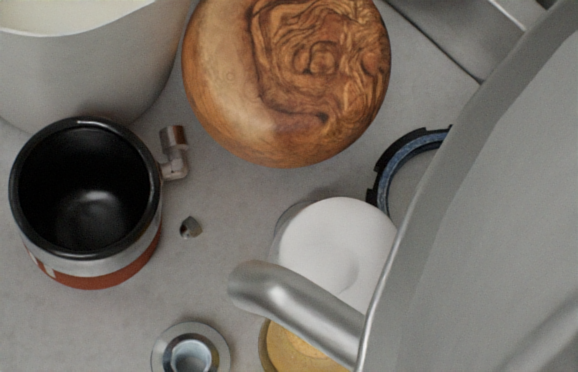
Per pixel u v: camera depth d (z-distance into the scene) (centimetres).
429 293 36.1
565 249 49.2
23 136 99.6
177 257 97.9
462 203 35.9
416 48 102.8
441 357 41.6
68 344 96.0
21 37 82.0
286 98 91.5
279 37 92.3
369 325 33.9
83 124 90.1
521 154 38.8
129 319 96.6
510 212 41.4
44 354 95.7
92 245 97.1
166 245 98.1
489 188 38.0
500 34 95.3
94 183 97.7
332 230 76.0
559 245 48.3
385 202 98.4
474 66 101.3
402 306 34.0
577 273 52.3
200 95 92.4
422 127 100.2
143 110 99.3
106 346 96.1
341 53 92.5
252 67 91.8
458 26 98.7
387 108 101.5
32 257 92.6
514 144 37.7
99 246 97.1
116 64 88.4
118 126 90.1
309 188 99.7
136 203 97.3
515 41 94.5
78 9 87.1
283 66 91.9
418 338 36.6
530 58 35.8
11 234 97.7
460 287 40.3
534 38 36.0
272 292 64.4
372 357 33.7
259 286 65.0
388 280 34.2
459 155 35.1
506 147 37.3
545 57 35.9
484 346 48.4
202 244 98.2
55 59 85.0
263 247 98.4
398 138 101.0
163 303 97.0
